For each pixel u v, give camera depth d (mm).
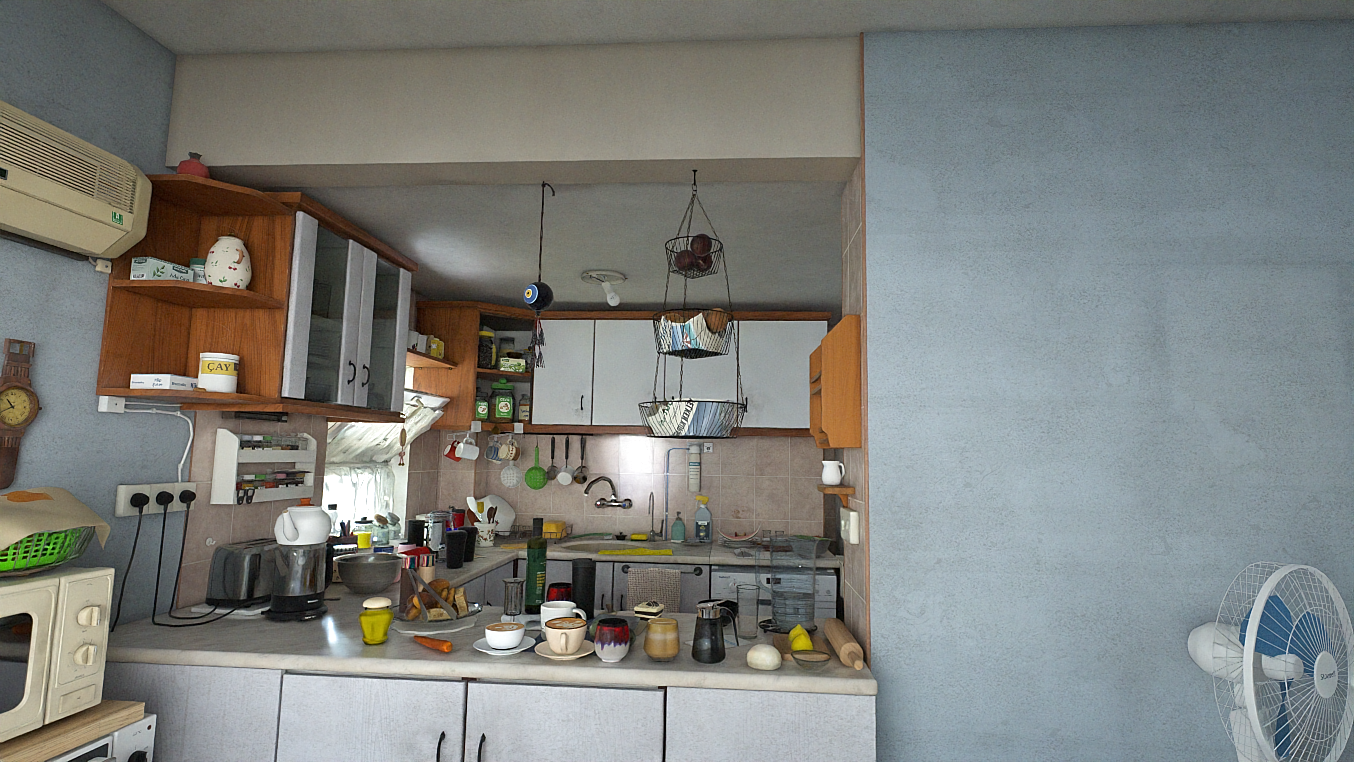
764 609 3275
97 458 1824
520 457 4106
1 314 1581
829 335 1860
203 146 2028
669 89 1940
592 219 2468
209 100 2044
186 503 2078
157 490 1986
